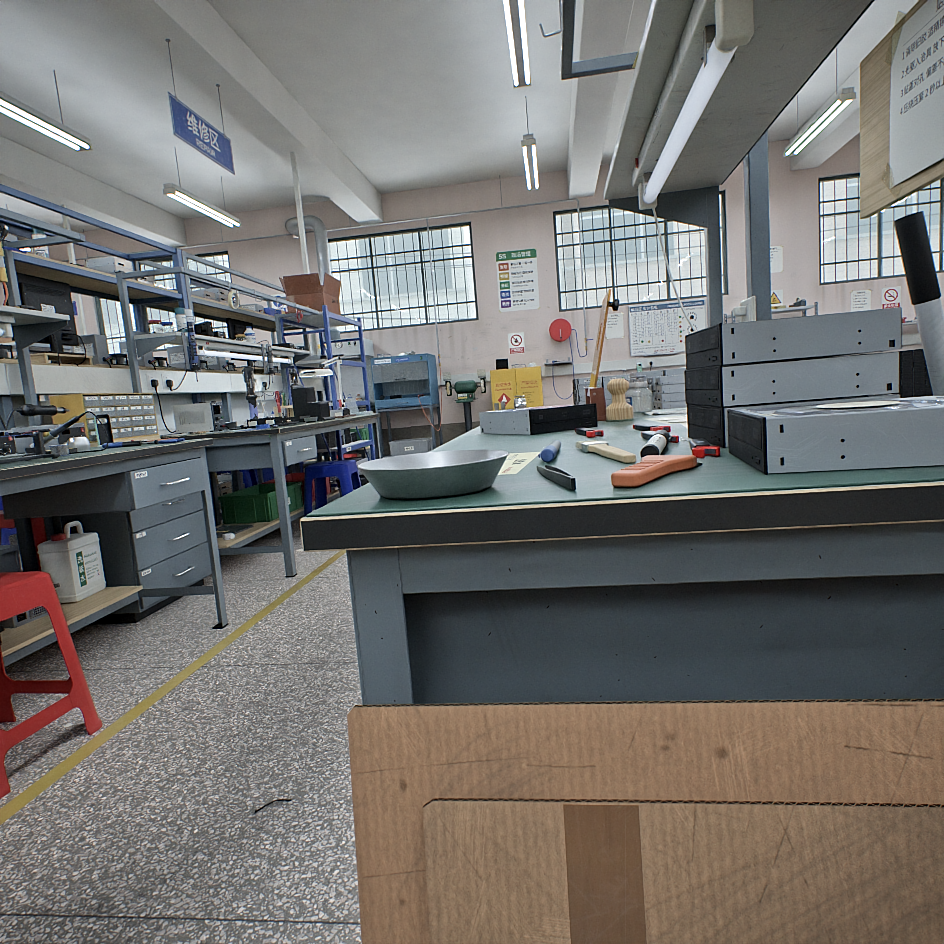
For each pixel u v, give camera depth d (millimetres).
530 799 419
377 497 507
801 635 481
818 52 876
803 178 7232
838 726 394
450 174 7381
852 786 393
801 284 7373
